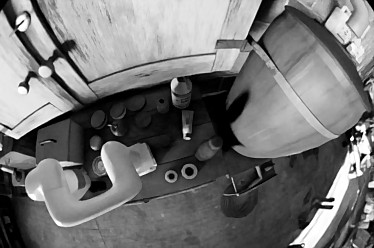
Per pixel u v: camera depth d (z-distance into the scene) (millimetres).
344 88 143
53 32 88
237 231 1177
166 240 1118
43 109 199
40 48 88
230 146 865
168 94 703
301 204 1266
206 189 1350
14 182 417
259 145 527
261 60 346
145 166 500
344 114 168
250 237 1141
